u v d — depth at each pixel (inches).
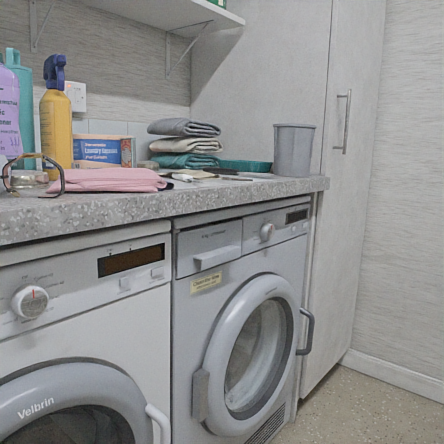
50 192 22.25
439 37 50.80
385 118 57.33
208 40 53.66
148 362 27.92
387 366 61.91
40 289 19.26
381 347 62.88
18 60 29.88
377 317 62.66
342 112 46.67
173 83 54.56
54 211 18.24
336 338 59.20
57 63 27.33
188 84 56.97
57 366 21.30
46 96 28.18
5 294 18.67
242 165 44.72
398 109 55.90
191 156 47.32
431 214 55.07
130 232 24.57
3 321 18.78
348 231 55.36
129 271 24.92
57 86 27.69
